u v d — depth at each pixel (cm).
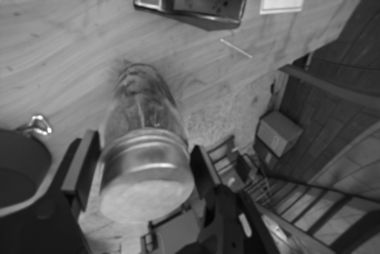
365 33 93.0
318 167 177.0
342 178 145.1
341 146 136.2
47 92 14.5
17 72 12.1
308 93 159.0
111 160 6.6
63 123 17.7
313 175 190.3
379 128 103.1
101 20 13.3
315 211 204.5
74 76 15.2
